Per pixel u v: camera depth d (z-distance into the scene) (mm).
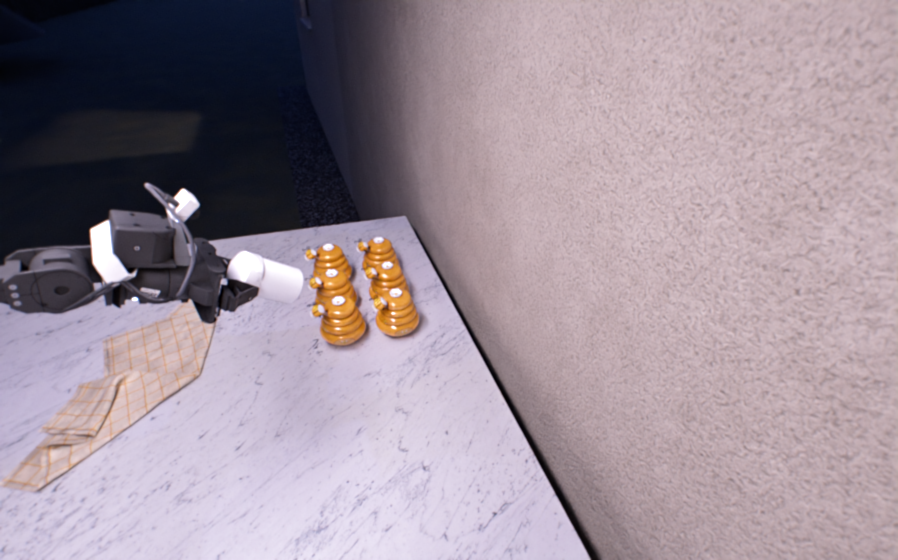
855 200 331
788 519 432
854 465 366
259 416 864
